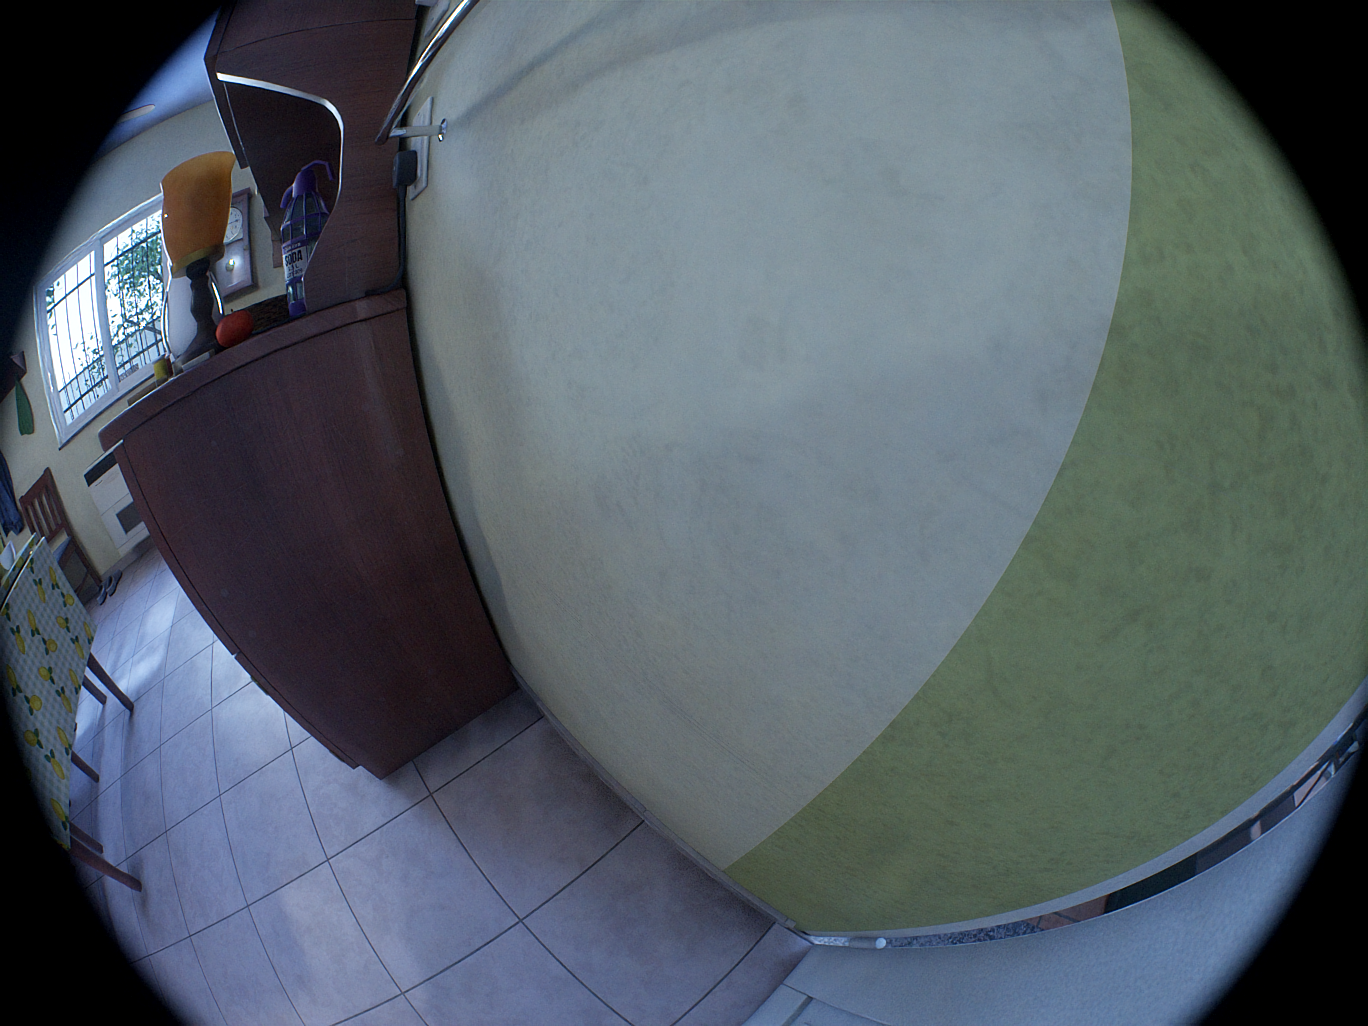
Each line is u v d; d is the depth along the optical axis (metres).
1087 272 0.053
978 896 0.161
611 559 0.276
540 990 0.357
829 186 0.089
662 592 0.249
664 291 0.149
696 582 0.221
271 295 1.184
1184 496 0.053
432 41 0.068
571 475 0.265
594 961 0.425
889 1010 0.167
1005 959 0.122
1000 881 0.143
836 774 0.210
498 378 0.286
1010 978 0.099
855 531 0.141
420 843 0.537
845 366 0.117
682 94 0.094
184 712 0.481
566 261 0.178
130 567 0.756
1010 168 0.052
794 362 0.128
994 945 0.147
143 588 0.715
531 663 0.666
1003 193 0.058
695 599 0.228
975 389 0.092
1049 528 0.090
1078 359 0.066
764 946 0.464
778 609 0.186
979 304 0.080
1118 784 0.082
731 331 0.139
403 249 0.289
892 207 0.081
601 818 0.662
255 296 1.097
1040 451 0.085
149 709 0.392
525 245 0.194
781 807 0.278
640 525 0.234
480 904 0.472
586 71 0.105
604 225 0.151
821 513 0.148
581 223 0.159
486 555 0.548
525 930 0.451
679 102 0.097
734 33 0.067
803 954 0.445
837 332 0.113
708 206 0.117
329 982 0.199
